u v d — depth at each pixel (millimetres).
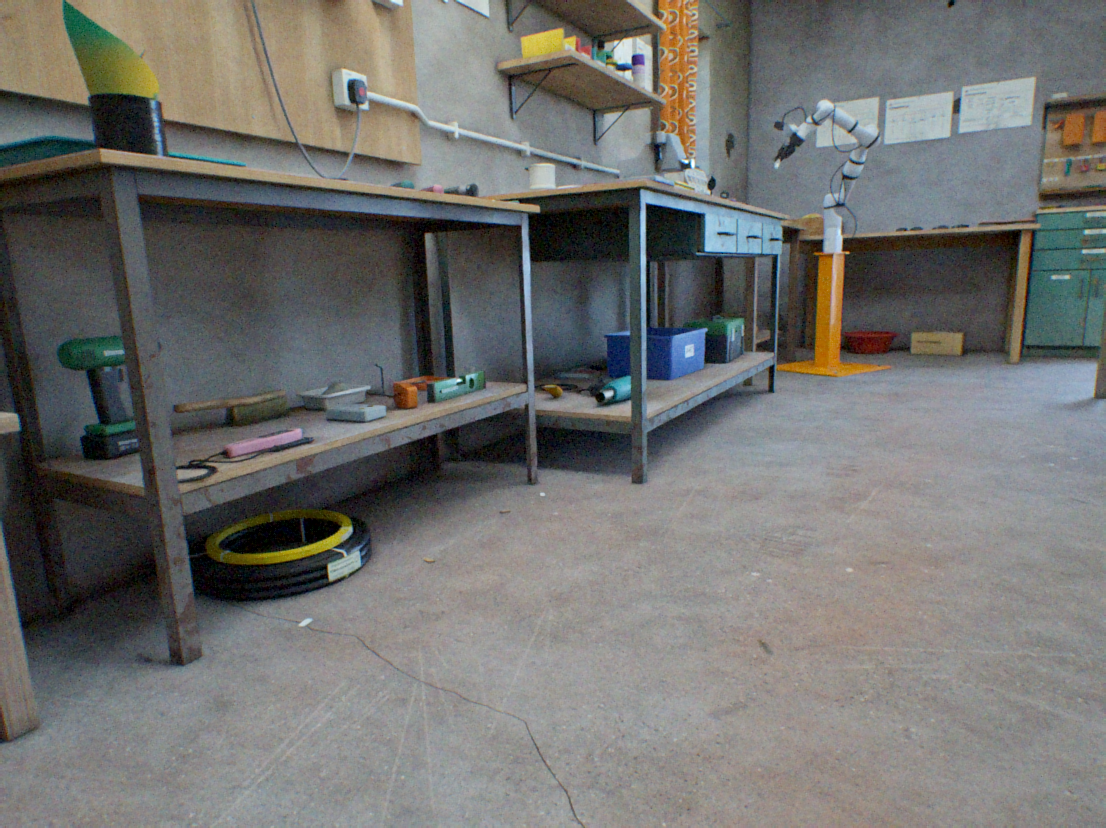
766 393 3558
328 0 1823
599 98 3004
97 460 1331
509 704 1043
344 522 1621
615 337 2812
